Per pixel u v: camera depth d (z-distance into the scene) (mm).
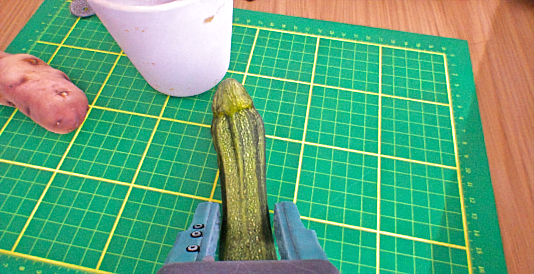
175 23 151
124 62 238
